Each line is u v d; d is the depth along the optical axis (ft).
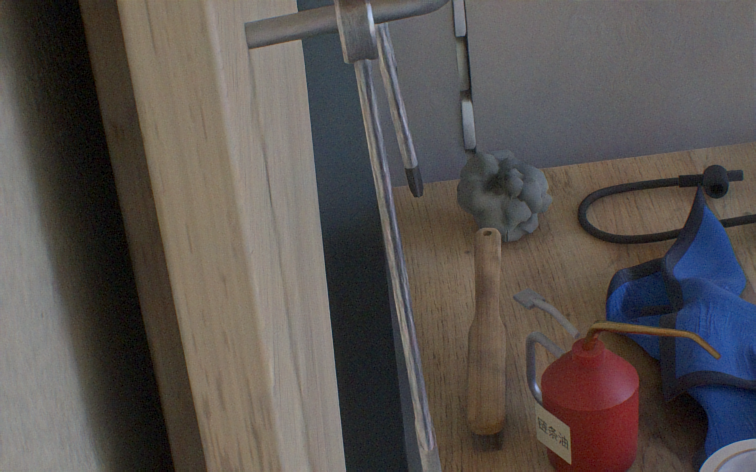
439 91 5.780
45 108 1.234
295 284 1.933
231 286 1.181
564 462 4.219
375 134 1.517
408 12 1.471
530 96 5.819
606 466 4.194
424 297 4.960
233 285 1.181
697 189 4.980
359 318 5.673
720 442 4.265
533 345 4.358
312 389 2.062
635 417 4.192
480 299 4.714
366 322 5.684
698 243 4.913
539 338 4.297
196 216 1.150
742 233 5.081
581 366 4.127
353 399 5.844
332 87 5.224
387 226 1.567
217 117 1.113
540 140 5.912
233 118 1.139
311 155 4.236
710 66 5.817
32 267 1.107
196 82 1.099
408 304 1.614
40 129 1.202
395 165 5.914
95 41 1.292
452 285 4.998
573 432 4.145
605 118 5.888
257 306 1.194
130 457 1.441
